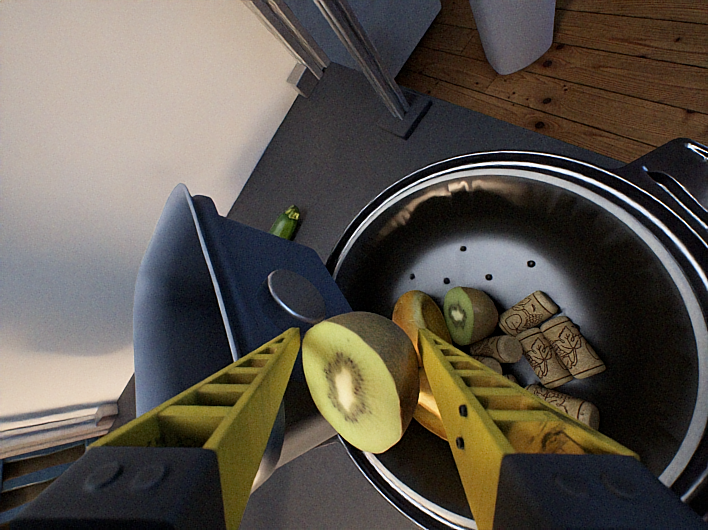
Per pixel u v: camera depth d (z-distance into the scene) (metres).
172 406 0.064
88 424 0.718
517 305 0.240
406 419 0.102
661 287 0.166
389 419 0.102
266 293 0.176
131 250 0.558
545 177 0.202
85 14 0.357
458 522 0.191
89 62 0.383
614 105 0.857
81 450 1.209
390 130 0.414
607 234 0.190
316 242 0.468
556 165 0.209
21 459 1.059
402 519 0.314
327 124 0.509
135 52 0.403
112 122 0.432
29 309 0.512
